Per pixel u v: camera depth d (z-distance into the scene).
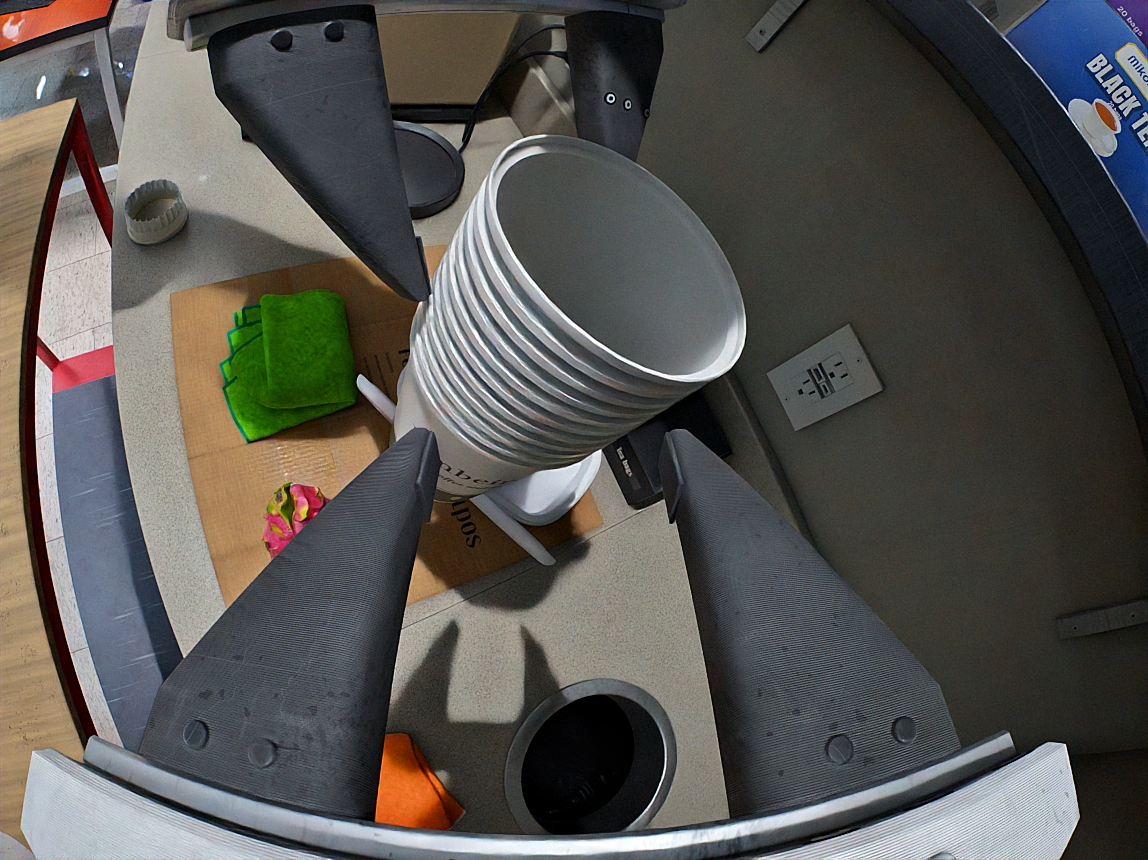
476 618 0.425
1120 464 0.221
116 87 0.749
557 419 0.122
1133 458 0.210
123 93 1.224
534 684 0.424
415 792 0.324
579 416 0.118
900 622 0.434
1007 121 0.127
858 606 0.071
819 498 0.494
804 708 0.057
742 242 0.478
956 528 0.364
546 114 0.626
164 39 0.455
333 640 0.064
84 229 1.052
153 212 0.394
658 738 0.460
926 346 0.352
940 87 0.256
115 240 0.364
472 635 0.418
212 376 0.381
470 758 0.373
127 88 1.237
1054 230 0.212
